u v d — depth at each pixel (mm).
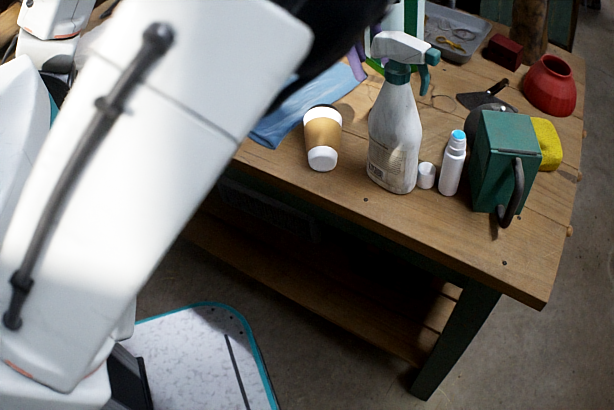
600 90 1819
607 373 978
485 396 1104
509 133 526
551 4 1542
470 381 1149
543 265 526
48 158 179
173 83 166
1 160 359
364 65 881
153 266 203
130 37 159
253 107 170
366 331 1101
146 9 155
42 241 190
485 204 589
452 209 620
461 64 838
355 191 676
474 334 744
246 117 171
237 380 1054
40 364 226
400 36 479
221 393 1040
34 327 218
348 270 1226
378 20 189
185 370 1095
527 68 802
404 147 577
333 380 1258
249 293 1505
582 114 689
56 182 177
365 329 1105
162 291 1571
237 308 1477
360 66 630
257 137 785
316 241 1275
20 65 482
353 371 1263
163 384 1078
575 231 1363
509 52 774
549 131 627
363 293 1174
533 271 525
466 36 899
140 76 165
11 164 351
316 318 1401
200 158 178
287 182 716
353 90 833
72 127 174
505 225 544
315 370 1290
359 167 706
